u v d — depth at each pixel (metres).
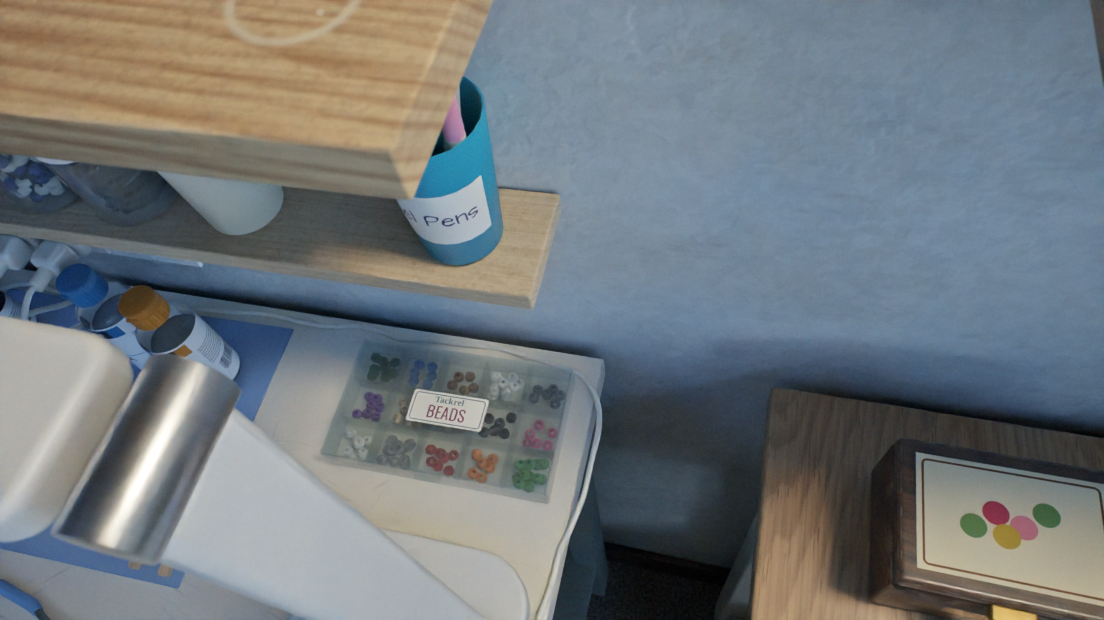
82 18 0.213
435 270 0.420
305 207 0.458
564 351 0.624
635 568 1.233
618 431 0.753
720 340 0.546
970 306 0.442
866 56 0.313
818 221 0.409
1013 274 0.409
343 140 0.175
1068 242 0.379
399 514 0.542
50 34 0.211
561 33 0.340
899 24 0.297
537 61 0.358
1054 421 0.533
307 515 0.220
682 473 0.817
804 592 0.481
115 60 0.201
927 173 0.361
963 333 0.467
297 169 0.187
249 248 0.446
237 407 0.604
